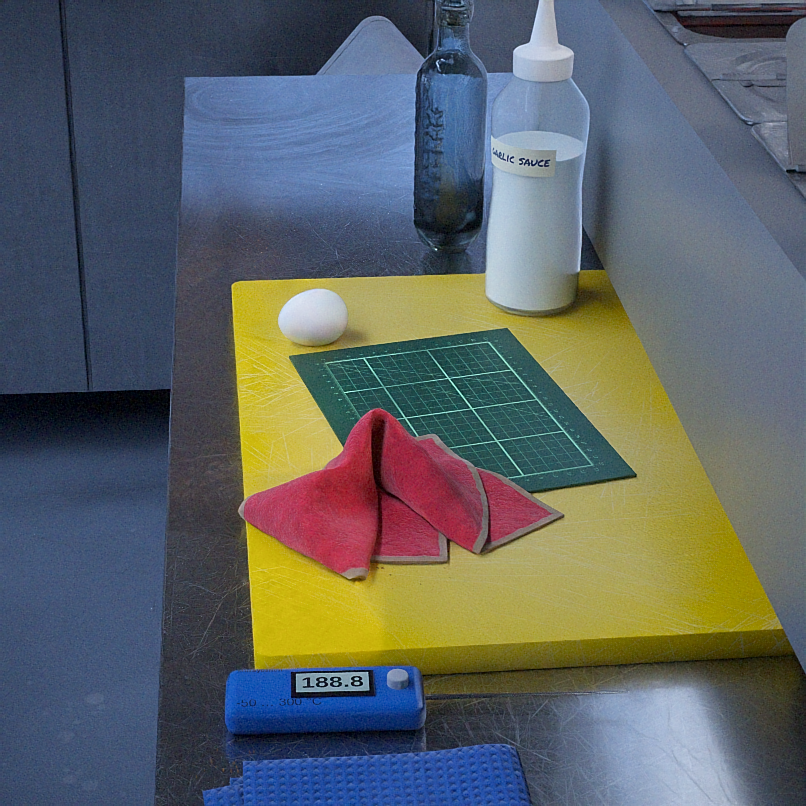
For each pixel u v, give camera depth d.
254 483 1.180
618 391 1.306
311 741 0.973
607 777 0.949
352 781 0.924
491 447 1.223
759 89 1.204
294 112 1.927
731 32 1.451
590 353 1.362
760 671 1.036
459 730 0.983
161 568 2.773
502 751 0.946
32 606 2.675
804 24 1.045
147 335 2.953
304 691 0.976
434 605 1.056
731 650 1.043
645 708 1.003
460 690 1.015
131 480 3.013
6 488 2.983
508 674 1.029
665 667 1.038
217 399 1.329
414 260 1.569
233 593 1.100
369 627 1.034
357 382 1.307
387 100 1.969
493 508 1.149
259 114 1.919
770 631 1.040
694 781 0.947
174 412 1.310
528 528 1.130
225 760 0.957
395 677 0.982
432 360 1.341
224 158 1.795
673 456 1.221
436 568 1.091
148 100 2.770
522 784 0.925
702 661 1.044
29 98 2.750
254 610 1.048
